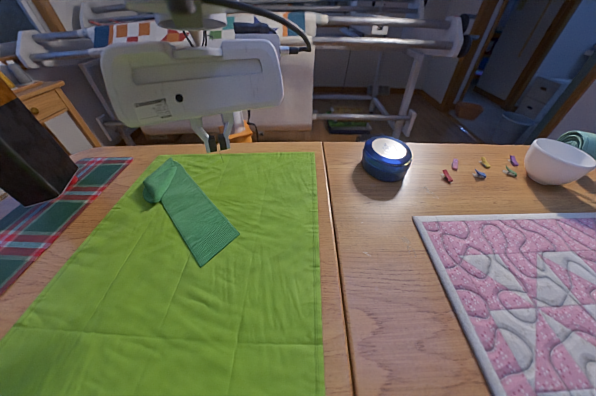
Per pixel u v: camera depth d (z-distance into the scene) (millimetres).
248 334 218
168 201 363
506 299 232
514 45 2503
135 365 194
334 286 257
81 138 1538
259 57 225
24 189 315
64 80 1403
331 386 186
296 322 227
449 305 234
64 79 1402
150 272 268
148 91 194
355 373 193
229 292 251
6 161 284
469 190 381
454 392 178
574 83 1388
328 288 255
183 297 245
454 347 204
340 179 408
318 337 215
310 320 228
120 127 1725
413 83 1481
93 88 1498
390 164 373
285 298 246
